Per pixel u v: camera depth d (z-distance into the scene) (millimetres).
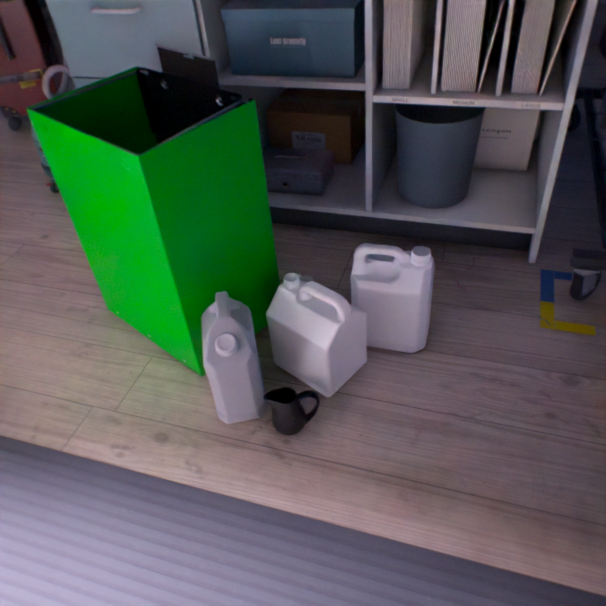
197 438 1262
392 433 1230
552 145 1457
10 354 1519
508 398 1275
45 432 1309
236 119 1144
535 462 1149
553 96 1365
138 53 1568
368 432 1237
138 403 1353
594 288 1490
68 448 1270
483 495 1104
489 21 1758
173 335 1364
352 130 1866
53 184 2160
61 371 1455
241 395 1194
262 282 1422
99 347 1511
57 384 1421
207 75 1222
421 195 1651
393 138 1874
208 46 1514
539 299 1513
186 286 1223
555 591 957
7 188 2253
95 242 1386
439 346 1413
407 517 1083
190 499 1143
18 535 1115
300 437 1241
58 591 1025
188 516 1116
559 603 943
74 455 1248
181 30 1485
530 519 1060
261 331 1507
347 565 1018
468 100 1395
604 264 1376
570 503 1077
